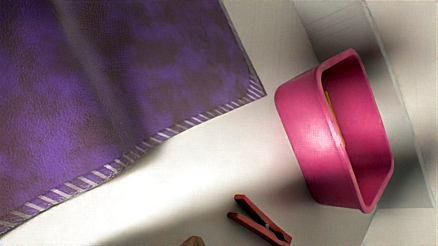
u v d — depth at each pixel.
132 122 0.202
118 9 0.217
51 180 0.160
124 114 0.197
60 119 0.157
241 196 0.253
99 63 0.193
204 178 0.243
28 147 0.158
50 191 0.160
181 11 0.258
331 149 0.288
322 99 0.271
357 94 0.358
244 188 0.270
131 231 0.196
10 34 0.154
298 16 0.393
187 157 0.236
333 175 0.297
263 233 0.257
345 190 0.293
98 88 0.175
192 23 0.264
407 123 0.362
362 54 0.363
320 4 0.369
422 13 0.316
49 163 0.160
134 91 0.212
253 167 0.282
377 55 0.352
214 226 0.240
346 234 0.368
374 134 0.361
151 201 0.210
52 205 0.160
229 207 0.254
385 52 0.354
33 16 0.150
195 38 0.262
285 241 0.273
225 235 0.245
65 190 0.161
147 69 0.223
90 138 0.161
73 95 0.157
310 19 0.385
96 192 0.187
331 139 0.284
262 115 0.306
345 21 0.359
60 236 0.168
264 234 0.258
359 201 0.281
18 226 0.155
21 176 0.156
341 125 0.384
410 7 0.321
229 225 0.250
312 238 0.320
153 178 0.214
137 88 0.214
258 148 0.292
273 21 0.353
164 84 0.231
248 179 0.275
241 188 0.267
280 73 0.341
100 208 0.186
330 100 0.382
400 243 0.458
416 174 0.379
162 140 0.219
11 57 0.155
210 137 0.256
